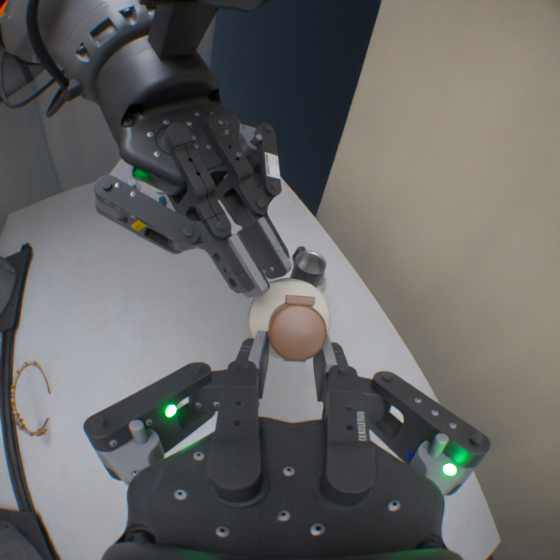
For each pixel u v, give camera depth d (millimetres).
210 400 96
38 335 407
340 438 58
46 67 57
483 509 282
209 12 72
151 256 606
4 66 114
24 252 490
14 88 172
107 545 190
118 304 508
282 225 751
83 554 151
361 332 569
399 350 552
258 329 159
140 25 74
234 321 537
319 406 452
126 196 99
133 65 83
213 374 103
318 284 635
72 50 68
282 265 152
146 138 107
